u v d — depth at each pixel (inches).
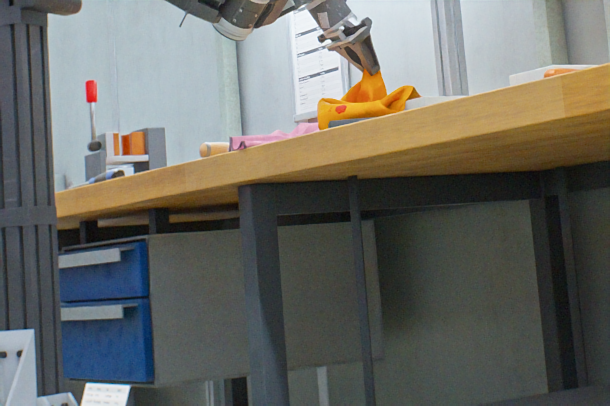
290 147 83.68
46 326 79.45
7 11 81.81
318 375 133.30
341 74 130.44
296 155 83.09
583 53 104.44
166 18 162.43
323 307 115.45
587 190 100.00
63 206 112.41
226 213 130.86
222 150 98.99
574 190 100.20
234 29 82.17
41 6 80.76
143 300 107.70
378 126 76.13
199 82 155.22
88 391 169.82
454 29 102.73
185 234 110.36
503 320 111.26
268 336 89.37
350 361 115.81
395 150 74.78
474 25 115.26
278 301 90.19
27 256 79.24
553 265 102.09
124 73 171.62
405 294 122.25
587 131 71.84
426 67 120.56
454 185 99.10
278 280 90.46
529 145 78.06
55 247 81.14
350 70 130.31
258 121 144.21
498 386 111.56
